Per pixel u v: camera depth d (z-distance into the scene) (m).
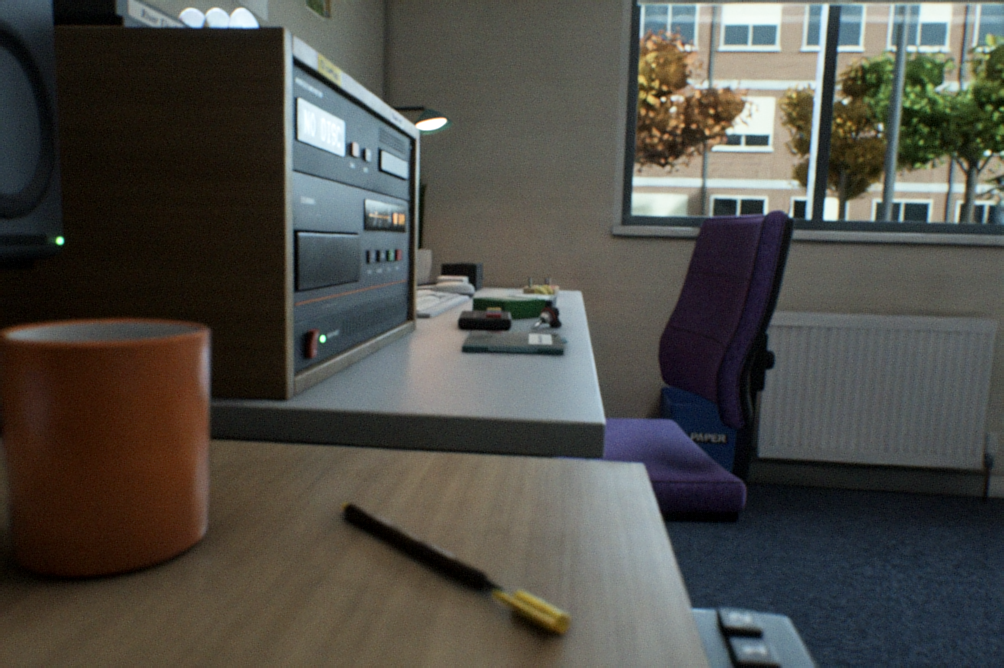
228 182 0.599
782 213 1.296
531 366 0.825
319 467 0.441
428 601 0.281
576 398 0.660
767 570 2.014
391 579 0.299
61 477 0.282
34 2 0.453
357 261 0.817
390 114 0.920
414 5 2.683
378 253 0.913
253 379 0.617
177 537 0.308
